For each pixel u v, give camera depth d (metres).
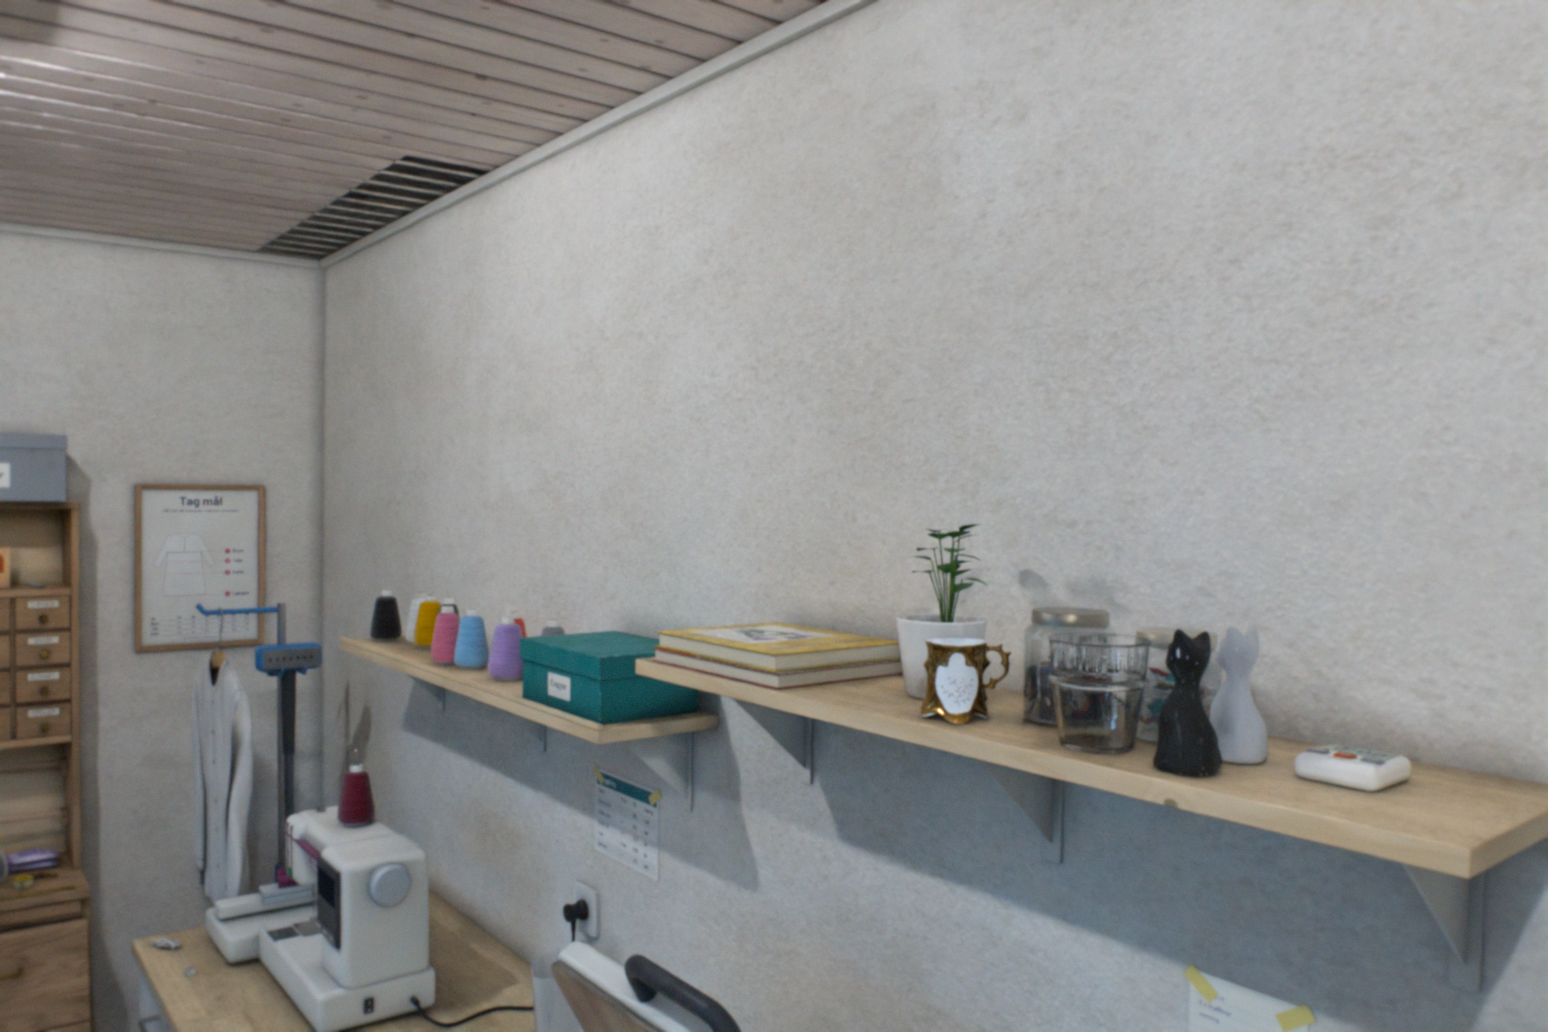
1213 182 1.090
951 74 1.359
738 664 1.331
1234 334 1.074
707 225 1.760
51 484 2.663
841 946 1.515
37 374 2.857
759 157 1.656
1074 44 1.217
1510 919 0.884
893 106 1.437
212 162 2.282
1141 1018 1.151
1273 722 1.043
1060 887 1.233
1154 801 0.883
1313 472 1.014
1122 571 1.172
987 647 1.113
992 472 1.310
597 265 2.030
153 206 2.642
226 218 2.766
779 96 1.619
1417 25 0.939
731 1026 1.138
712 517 1.749
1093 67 1.198
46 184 2.448
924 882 1.395
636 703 1.684
